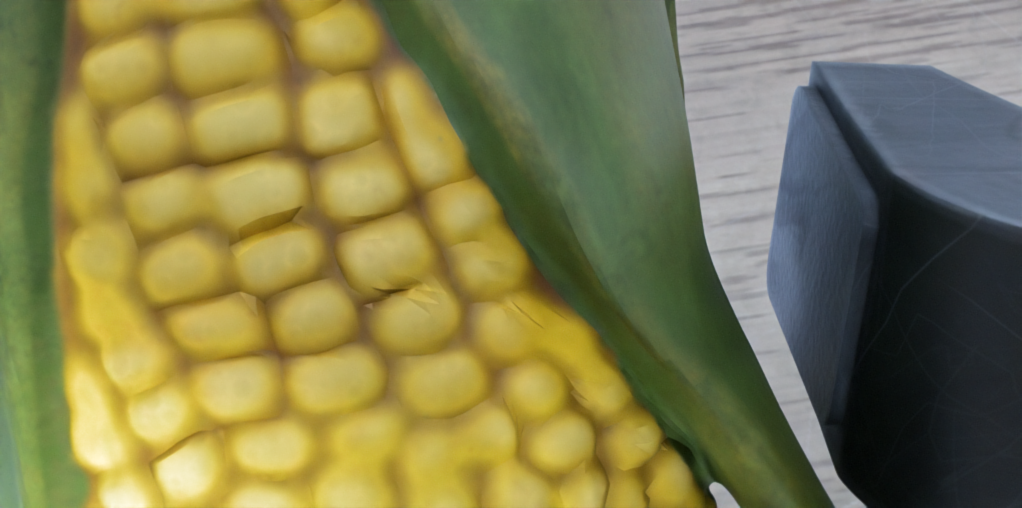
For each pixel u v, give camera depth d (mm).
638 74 106
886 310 106
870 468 110
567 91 101
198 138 96
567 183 99
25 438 101
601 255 100
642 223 102
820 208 115
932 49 250
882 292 106
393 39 98
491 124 98
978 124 112
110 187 98
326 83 97
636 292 101
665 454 107
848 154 111
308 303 97
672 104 109
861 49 250
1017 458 103
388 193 97
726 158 241
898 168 104
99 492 102
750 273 231
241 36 96
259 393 98
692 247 107
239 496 99
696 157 241
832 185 112
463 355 99
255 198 96
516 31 99
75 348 100
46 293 100
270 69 97
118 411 100
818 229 115
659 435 106
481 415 100
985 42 251
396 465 99
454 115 98
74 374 101
